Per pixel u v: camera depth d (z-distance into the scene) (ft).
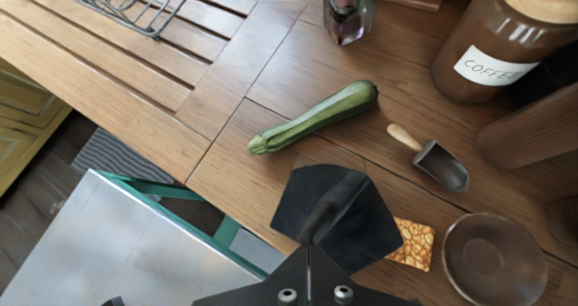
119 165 4.521
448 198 0.829
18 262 4.318
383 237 0.763
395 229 0.759
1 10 1.575
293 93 1.037
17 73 3.894
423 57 0.988
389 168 0.888
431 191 0.845
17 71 3.883
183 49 1.237
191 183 0.996
